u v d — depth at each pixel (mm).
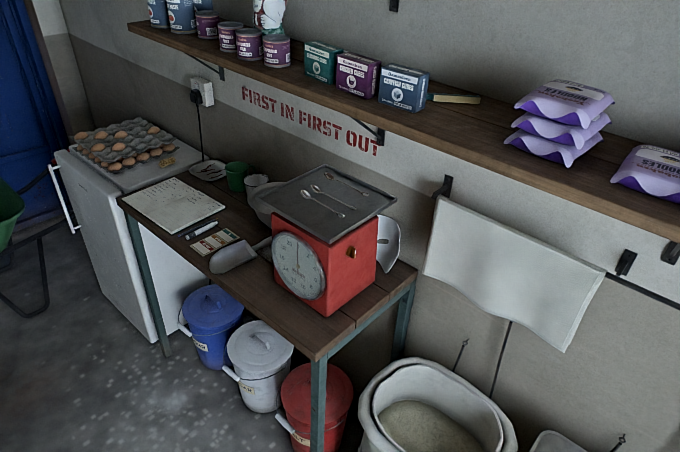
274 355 1765
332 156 1440
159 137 1926
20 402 1912
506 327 1256
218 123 1800
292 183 1219
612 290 1014
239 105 1658
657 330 984
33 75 2525
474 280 1156
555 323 1052
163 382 2017
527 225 1087
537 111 748
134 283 1915
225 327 1912
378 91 988
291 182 1216
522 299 1097
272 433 1849
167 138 1905
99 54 2260
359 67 947
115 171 1749
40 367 2052
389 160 1290
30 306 2341
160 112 2084
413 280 1394
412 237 1353
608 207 683
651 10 770
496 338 1297
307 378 1686
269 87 1506
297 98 1438
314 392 1239
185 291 2146
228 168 1693
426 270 1254
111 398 1944
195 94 1717
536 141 774
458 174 1157
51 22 2333
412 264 1400
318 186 1212
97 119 2630
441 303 1386
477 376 1412
